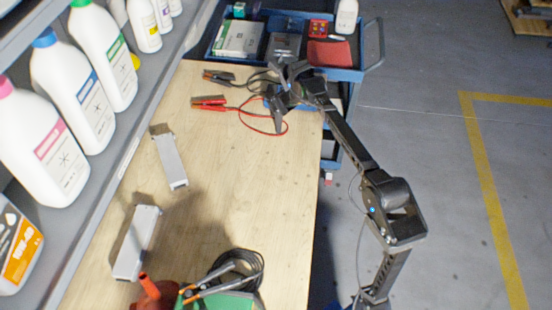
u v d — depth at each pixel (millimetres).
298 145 1311
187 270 1019
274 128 1363
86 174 757
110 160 806
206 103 1429
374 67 1626
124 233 1089
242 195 1177
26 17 490
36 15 507
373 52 3167
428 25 3439
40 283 633
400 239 716
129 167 1245
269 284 996
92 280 999
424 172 2358
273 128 1363
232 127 1365
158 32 1029
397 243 715
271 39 1816
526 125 2625
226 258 1036
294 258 1044
